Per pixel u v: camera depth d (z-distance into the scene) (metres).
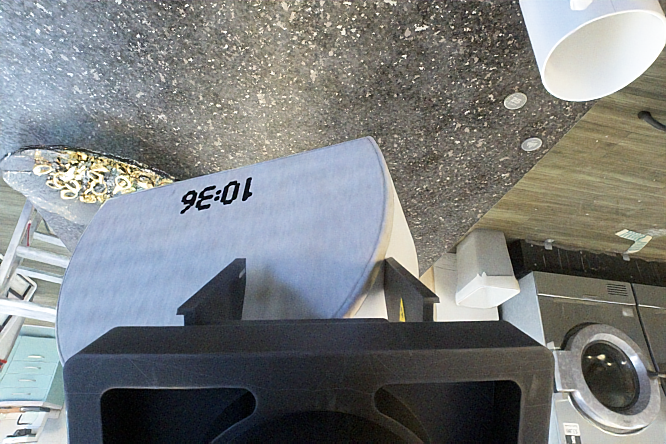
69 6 0.391
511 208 2.384
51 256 1.922
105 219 0.260
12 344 3.847
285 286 0.183
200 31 0.411
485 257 2.478
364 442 0.076
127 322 0.202
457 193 0.638
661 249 2.750
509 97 0.467
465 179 0.607
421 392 0.100
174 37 0.418
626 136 1.827
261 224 0.211
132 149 0.577
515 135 0.523
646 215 2.388
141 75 0.462
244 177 0.238
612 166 2.015
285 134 0.538
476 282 2.428
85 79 0.468
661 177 2.072
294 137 0.542
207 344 0.088
